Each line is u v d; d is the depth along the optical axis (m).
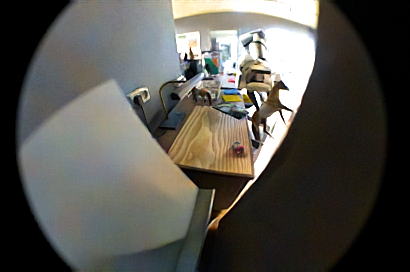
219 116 0.613
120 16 0.186
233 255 0.110
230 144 0.442
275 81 0.702
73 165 0.060
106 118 0.103
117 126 0.118
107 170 0.096
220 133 0.500
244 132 0.492
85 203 0.060
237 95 0.833
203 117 0.616
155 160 0.174
